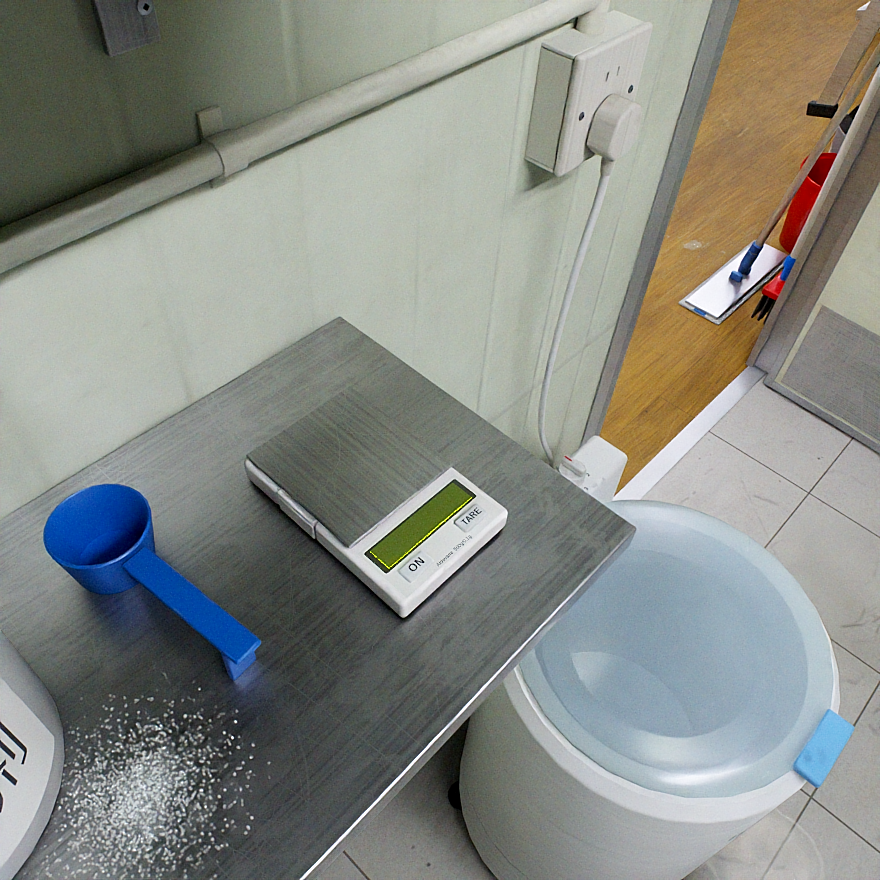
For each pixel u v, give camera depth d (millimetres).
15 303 345
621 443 1809
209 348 449
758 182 2569
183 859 306
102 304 379
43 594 377
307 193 439
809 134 2796
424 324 609
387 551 380
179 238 391
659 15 611
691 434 1834
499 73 505
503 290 675
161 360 427
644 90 661
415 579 371
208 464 432
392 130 461
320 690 352
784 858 1254
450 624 376
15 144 307
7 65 288
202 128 362
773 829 1282
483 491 429
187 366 445
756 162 2651
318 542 403
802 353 1823
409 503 400
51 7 288
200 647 363
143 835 311
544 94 540
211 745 335
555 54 517
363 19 399
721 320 2100
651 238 855
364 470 406
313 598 382
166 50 331
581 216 706
